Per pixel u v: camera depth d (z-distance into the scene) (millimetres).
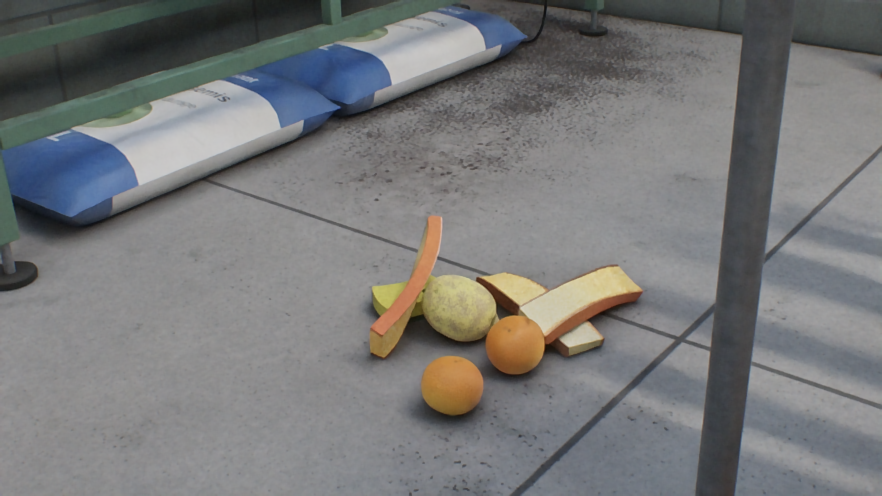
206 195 1642
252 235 1502
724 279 584
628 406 1094
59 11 1937
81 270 1415
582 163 1725
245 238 1494
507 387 1132
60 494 986
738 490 967
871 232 1460
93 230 1533
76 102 1401
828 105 1964
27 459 1037
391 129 1901
